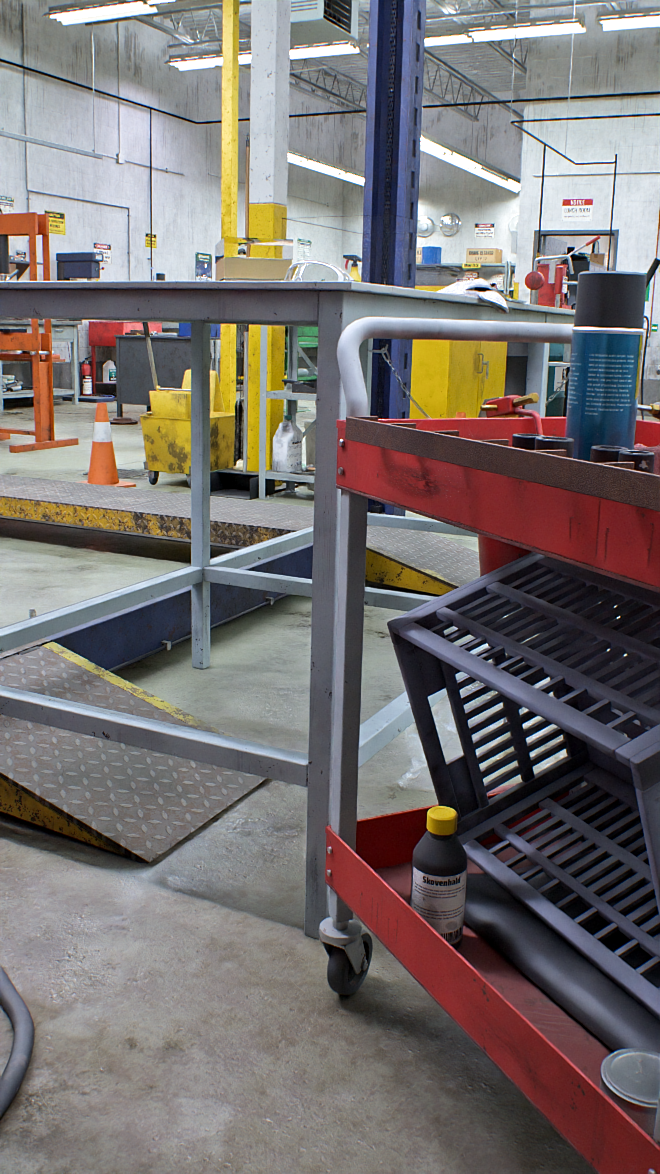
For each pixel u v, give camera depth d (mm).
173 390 5731
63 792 1830
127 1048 1277
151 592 2470
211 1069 1245
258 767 1510
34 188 11515
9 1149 1109
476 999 1035
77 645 2450
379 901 1212
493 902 1241
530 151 12203
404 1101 1201
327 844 1333
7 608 3249
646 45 11419
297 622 3183
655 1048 988
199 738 1553
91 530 4048
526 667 1347
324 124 17244
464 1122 1170
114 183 12715
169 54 13332
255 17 5241
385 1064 1263
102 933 1523
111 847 1752
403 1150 1126
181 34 12098
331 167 14789
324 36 8756
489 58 14666
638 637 1057
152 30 12962
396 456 1096
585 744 1419
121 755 1989
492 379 6644
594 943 1127
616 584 1171
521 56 13197
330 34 8691
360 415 1193
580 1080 888
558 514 861
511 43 13911
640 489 717
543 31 10726
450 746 2257
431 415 6008
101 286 1443
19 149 11232
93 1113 1167
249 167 5496
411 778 2090
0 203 11089
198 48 13869
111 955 1469
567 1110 910
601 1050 1032
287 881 1685
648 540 768
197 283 1375
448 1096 1210
